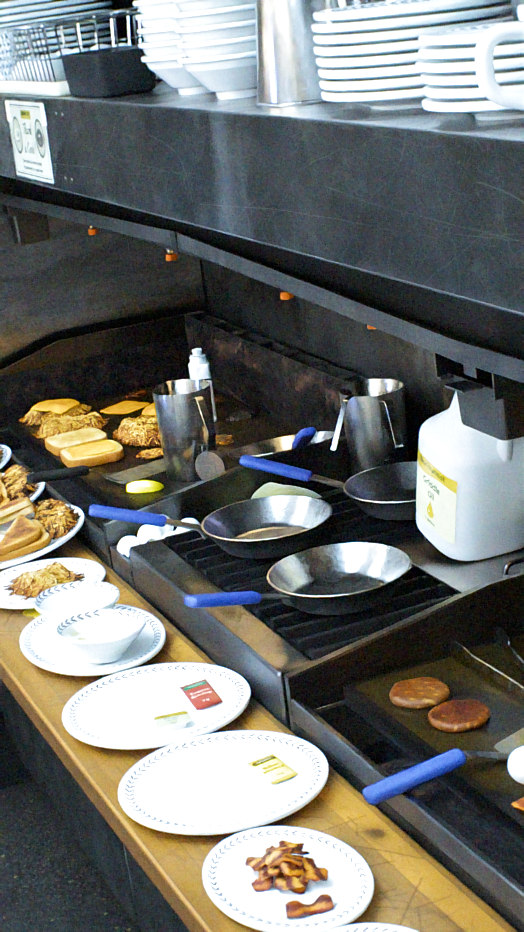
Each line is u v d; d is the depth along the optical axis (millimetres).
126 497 3070
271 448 3172
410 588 2405
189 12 1729
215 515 2667
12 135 2447
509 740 1954
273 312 3543
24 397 3743
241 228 1678
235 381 3615
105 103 1999
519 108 1128
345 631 2271
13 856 3695
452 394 2864
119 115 1961
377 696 2130
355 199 1416
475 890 1736
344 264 1468
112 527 2837
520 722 2008
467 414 1873
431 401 2945
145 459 3288
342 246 1462
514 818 1789
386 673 2195
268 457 2922
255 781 2012
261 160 1590
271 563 2545
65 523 2909
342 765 2026
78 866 3621
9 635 2594
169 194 1856
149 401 3722
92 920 3398
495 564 2410
